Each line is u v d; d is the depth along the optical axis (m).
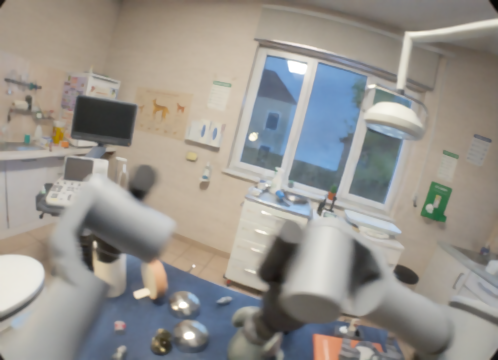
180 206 2.604
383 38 1.792
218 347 0.626
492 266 1.330
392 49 1.790
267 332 0.315
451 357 0.205
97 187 0.228
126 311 0.652
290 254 0.247
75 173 1.407
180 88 2.395
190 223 2.608
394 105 0.521
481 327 0.201
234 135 2.357
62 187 1.290
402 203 2.045
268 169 2.423
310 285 0.202
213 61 2.268
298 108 2.226
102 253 0.370
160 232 0.255
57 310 0.156
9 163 1.482
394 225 1.951
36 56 1.733
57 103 2.116
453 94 1.744
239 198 2.427
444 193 1.905
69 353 0.151
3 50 1.500
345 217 2.181
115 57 2.539
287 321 0.274
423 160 1.931
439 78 1.757
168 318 0.690
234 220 2.477
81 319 0.166
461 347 0.203
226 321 0.753
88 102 1.490
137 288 0.781
